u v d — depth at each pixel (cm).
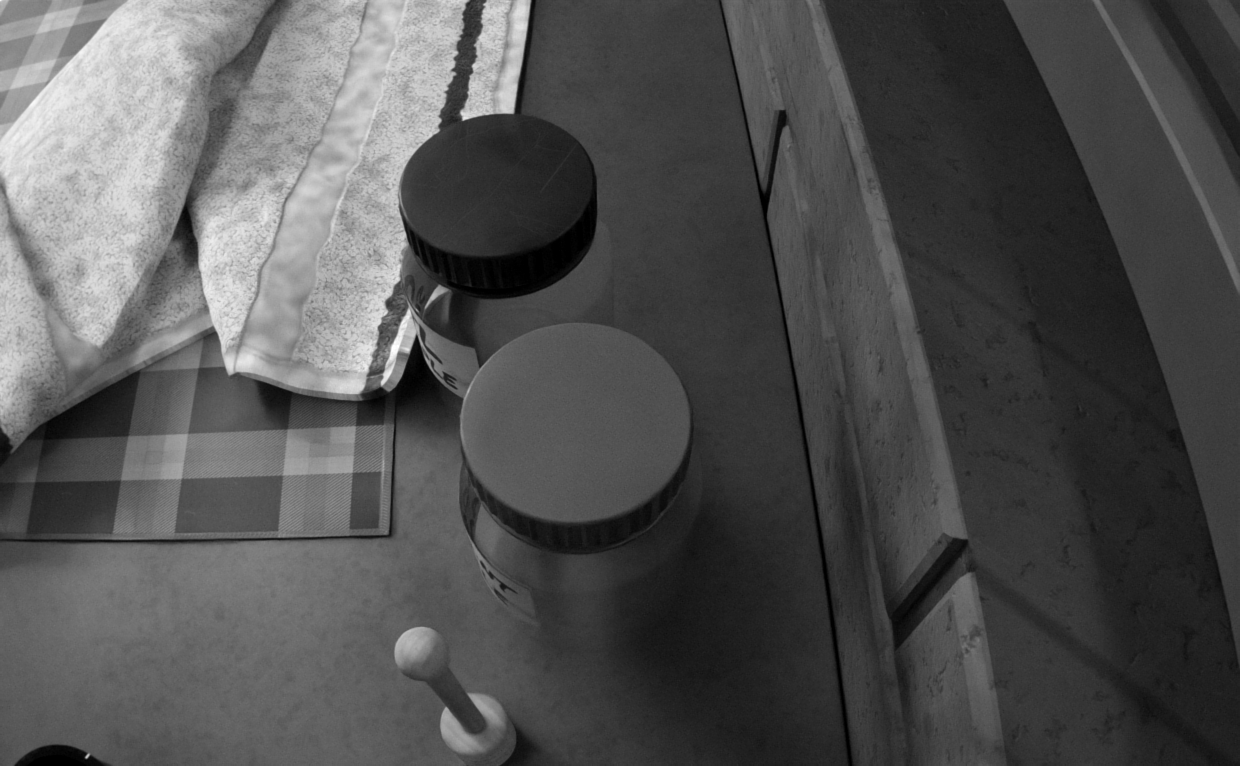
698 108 44.7
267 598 33.3
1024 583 20.8
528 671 32.0
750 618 32.8
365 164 42.1
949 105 28.3
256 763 30.3
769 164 40.6
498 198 28.9
